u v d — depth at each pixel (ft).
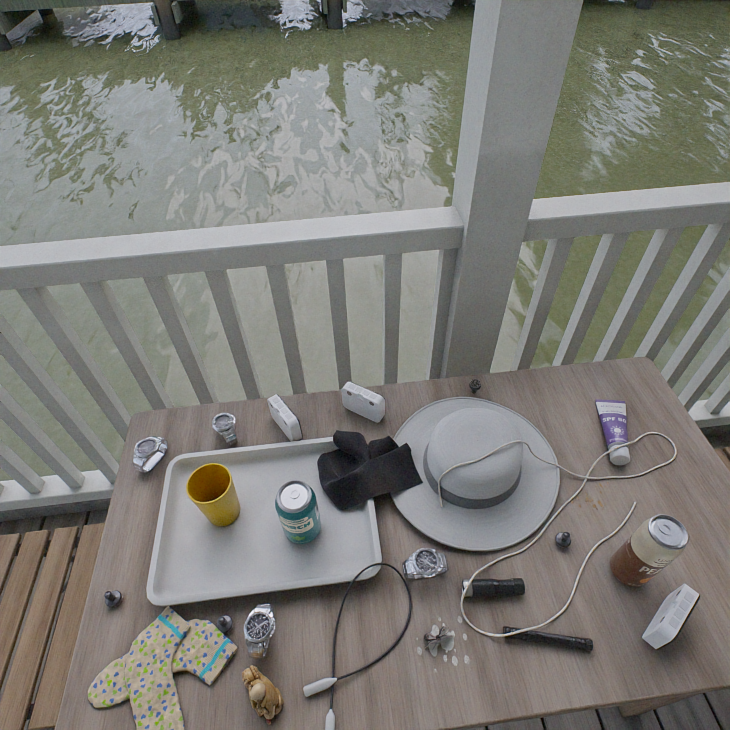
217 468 2.707
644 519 2.783
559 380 3.481
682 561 2.623
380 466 2.920
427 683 2.284
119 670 2.333
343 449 3.040
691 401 5.222
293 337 3.827
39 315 3.384
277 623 2.472
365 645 2.396
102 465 4.806
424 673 2.311
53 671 3.109
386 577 2.608
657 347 4.465
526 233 3.273
